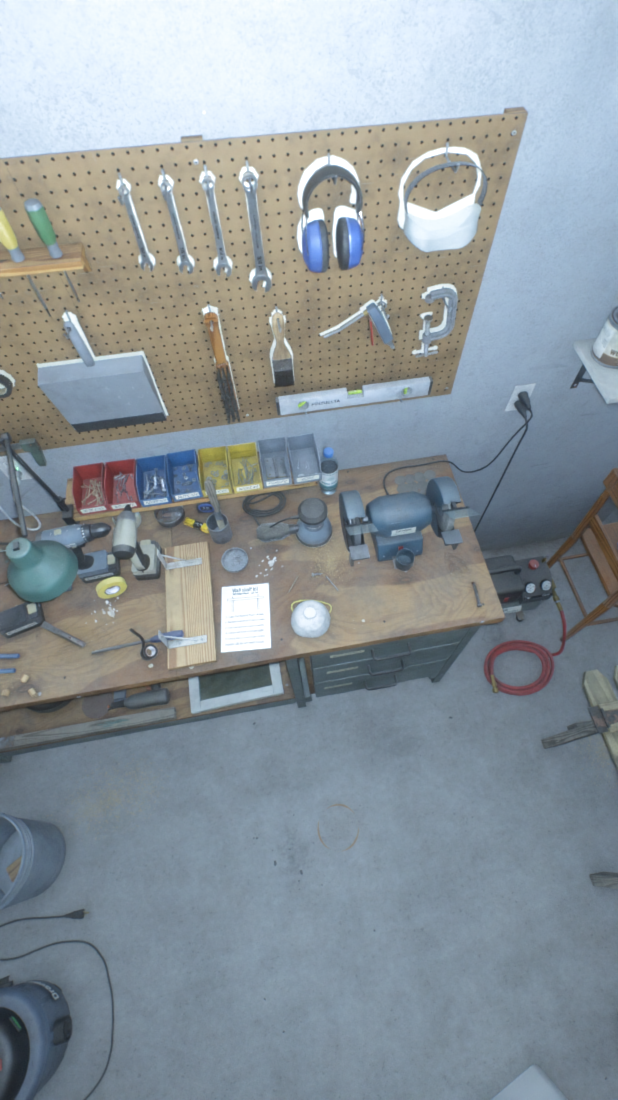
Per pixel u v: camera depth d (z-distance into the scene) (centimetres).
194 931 192.3
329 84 88.8
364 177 100.2
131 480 162.5
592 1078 172.9
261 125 92.1
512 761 220.9
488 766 219.9
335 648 153.7
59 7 75.2
